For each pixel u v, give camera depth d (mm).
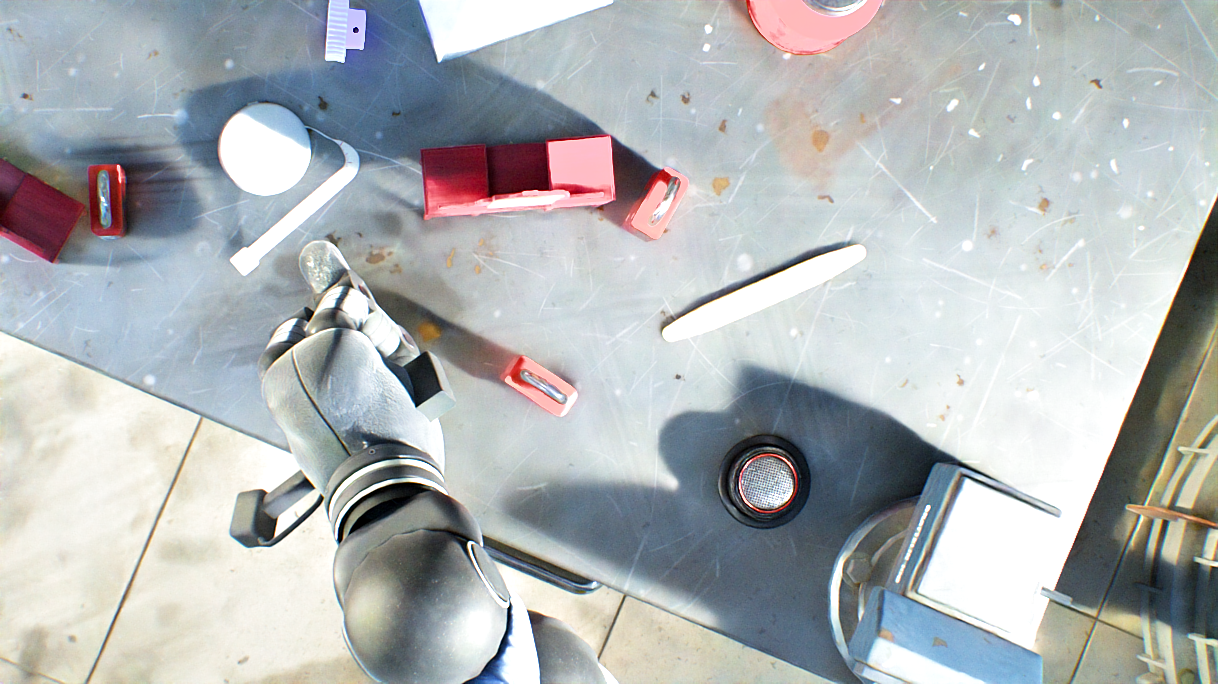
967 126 1615
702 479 1597
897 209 1610
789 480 1572
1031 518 1535
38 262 1556
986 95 1616
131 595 2412
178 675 2416
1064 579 2503
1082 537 2505
